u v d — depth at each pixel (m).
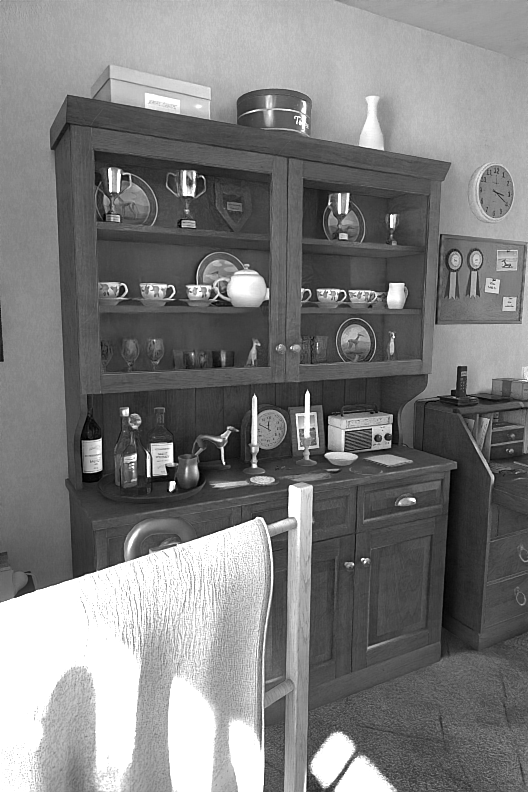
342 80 2.286
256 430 2.020
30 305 1.851
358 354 2.423
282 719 1.994
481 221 2.749
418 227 2.269
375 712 2.043
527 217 2.896
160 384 1.751
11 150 1.767
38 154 1.804
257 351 2.215
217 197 1.969
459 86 2.574
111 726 0.572
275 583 1.900
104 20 1.843
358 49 2.301
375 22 2.322
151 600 0.593
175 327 2.045
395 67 2.397
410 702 2.096
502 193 2.727
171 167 1.925
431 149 2.546
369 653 2.145
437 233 2.196
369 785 1.727
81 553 1.806
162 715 0.628
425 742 1.902
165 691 0.628
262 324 2.209
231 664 0.684
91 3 1.818
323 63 2.235
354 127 2.341
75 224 1.574
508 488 2.262
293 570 0.783
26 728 0.504
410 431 2.712
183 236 1.794
